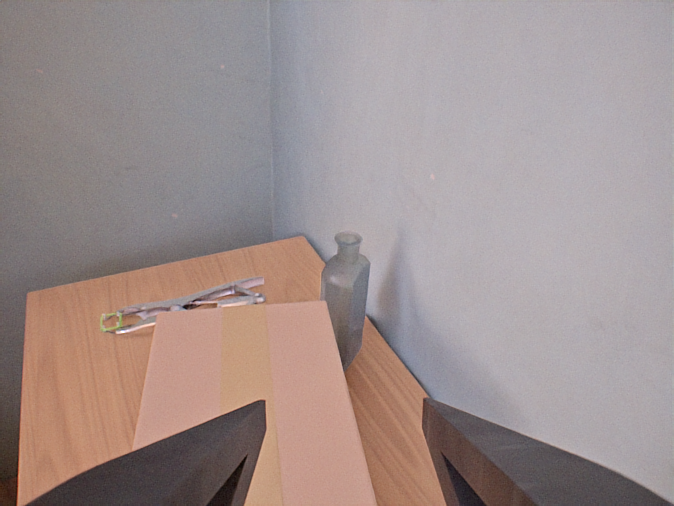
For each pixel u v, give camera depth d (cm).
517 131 39.9
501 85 40.4
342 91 66.0
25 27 70.3
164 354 46.0
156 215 94.8
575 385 39.8
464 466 10.4
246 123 93.1
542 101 37.0
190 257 103.2
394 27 52.2
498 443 9.8
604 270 35.2
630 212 32.4
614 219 33.6
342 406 42.1
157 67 81.0
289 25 77.7
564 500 7.3
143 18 76.4
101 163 85.2
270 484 35.7
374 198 64.2
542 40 35.8
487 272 46.9
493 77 41.0
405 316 63.2
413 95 51.7
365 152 63.8
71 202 86.3
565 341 39.8
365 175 65.1
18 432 107.1
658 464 34.3
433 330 57.8
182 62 82.4
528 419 45.8
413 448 52.7
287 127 88.0
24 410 53.9
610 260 34.5
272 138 96.7
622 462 37.0
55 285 93.1
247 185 100.2
